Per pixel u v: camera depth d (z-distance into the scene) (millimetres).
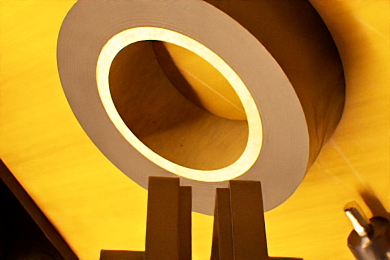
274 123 216
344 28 217
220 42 210
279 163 223
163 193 166
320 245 262
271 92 211
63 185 302
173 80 252
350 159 239
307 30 214
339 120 232
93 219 305
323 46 217
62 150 291
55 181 302
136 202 289
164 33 216
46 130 289
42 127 290
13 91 286
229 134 245
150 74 248
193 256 292
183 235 160
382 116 227
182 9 209
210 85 247
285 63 207
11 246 328
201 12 207
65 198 305
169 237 157
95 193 296
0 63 281
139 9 215
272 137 219
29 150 299
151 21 216
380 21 212
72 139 286
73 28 229
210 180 237
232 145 241
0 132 301
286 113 213
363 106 228
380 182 239
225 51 211
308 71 212
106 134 246
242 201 166
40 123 289
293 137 216
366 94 225
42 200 312
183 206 166
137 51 242
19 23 267
